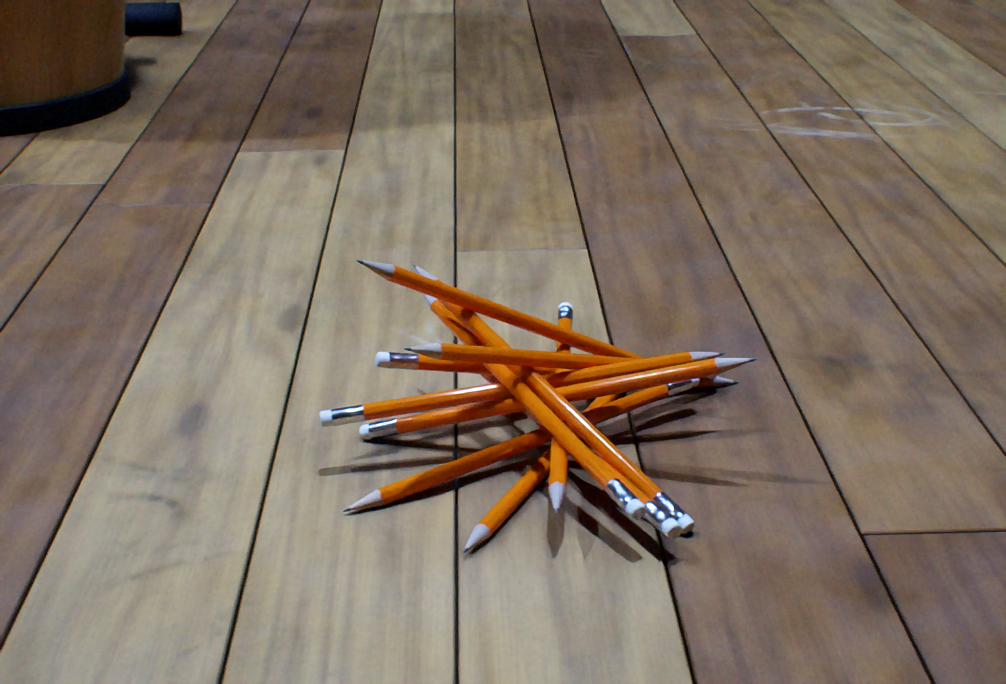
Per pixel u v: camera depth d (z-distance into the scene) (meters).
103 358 0.755
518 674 0.508
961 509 0.609
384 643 0.525
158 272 0.868
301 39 1.464
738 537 0.590
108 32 1.185
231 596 0.553
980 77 1.302
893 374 0.731
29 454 0.659
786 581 0.560
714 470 0.641
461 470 0.628
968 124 1.159
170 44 1.446
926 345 0.766
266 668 0.512
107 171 1.056
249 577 0.565
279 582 0.562
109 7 1.177
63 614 0.543
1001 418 0.686
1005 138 1.121
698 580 0.561
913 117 1.179
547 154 1.089
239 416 0.692
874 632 0.529
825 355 0.753
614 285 0.845
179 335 0.781
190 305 0.820
